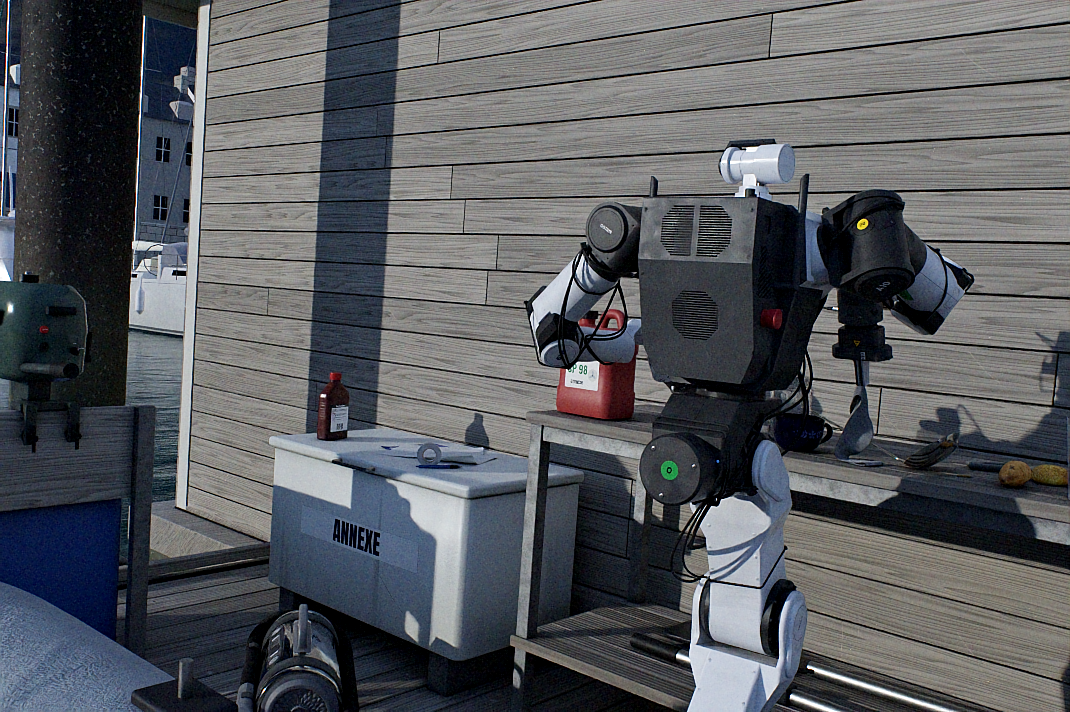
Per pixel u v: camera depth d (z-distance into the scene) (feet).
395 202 12.504
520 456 11.091
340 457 10.064
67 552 8.921
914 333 8.154
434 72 12.017
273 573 10.930
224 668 9.489
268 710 7.320
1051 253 7.466
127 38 11.741
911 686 7.948
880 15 8.335
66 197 11.430
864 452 7.289
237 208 14.935
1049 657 7.482
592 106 10.393
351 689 7.829
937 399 8.029
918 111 8.127
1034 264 7.545
